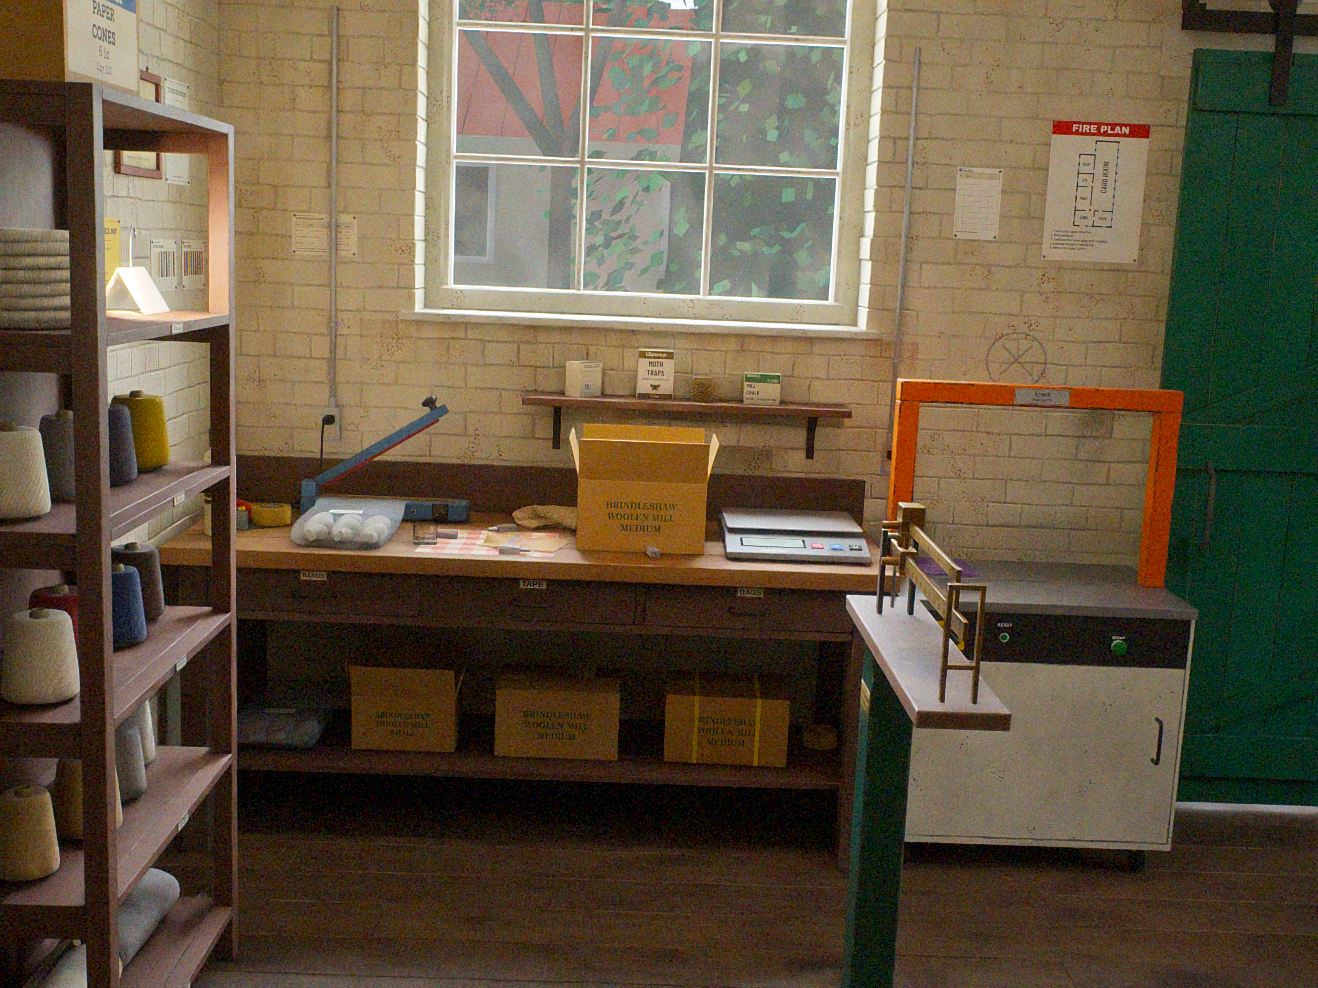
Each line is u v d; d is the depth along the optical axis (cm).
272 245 452.5
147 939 327.4
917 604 301.3
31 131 305.8
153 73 384.5
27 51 245.3
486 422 462.8
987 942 379.8
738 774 425.1
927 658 260.9
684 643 475.9
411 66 444.2
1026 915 396.6
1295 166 445.9
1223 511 463.6
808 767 433.4
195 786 322.9
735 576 398.7
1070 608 408.3
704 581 398.8
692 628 406.1
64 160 320.6
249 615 403.5
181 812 308.2
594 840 433.9
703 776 422.2
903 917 392.2
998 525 470.9
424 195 468.1
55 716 261.7
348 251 453.0
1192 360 455.4
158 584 327.6
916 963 366.7
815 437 465.2
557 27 464.3
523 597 403.4
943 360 461.7
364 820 441.2
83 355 247.0
